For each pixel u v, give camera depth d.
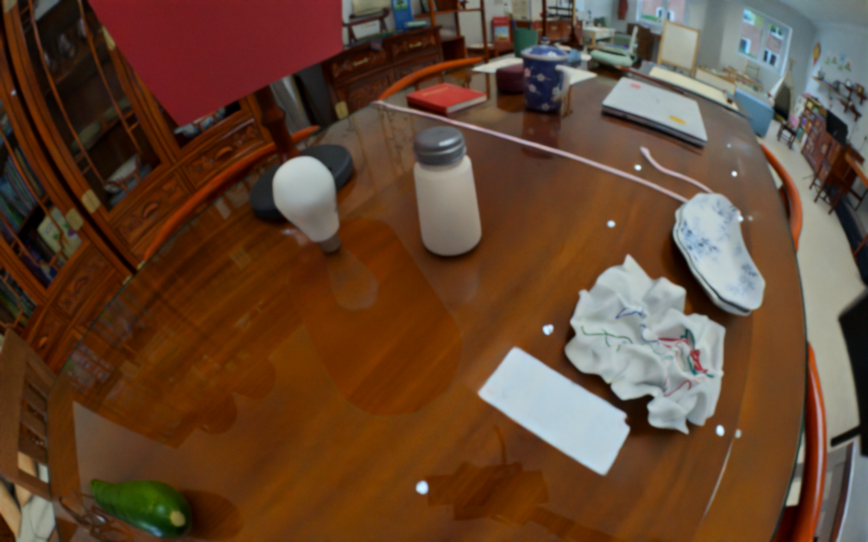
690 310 0.209
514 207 0.320
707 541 0.088
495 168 0.375
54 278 0.470
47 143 0.299
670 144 0.399
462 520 0.142
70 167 0.432
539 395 0.190
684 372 0.168
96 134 0.521
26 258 0.332
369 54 1.274
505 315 0.236
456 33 2.025
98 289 0.682
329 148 0.424
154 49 0.124
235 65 0.179
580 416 0.175
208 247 0.356
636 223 0.285
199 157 0.913
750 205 0.284
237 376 0.221
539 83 0.438
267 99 0.294
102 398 0.196
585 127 0.444
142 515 0.082
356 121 0.563
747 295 0.177
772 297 0.192
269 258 0.317
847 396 0.419
